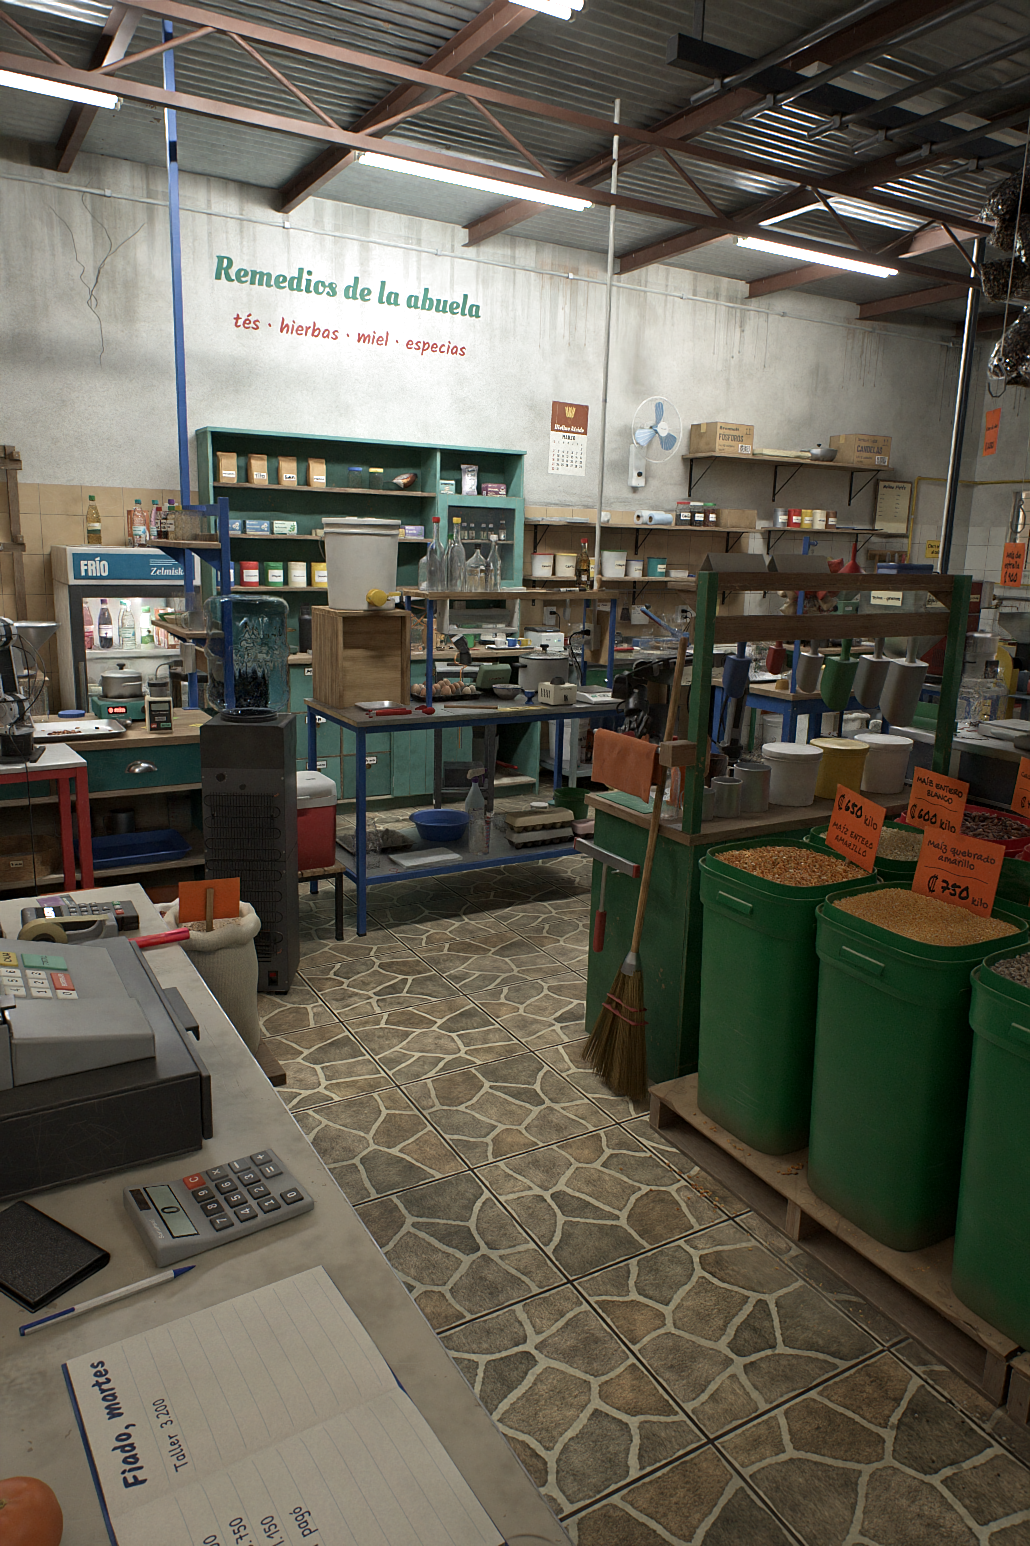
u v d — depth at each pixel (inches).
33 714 208.14
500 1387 75.08
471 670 212.25
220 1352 31.68
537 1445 70.34
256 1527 26.11
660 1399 74.41
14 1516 24.41
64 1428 29.18
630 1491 67.12
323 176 192.53
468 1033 128.74
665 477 276.95
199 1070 41.90
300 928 161.56
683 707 296.10
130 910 66.27
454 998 138.44
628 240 243.25
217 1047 51.02
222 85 164.62
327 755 221.74
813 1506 66.42
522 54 151.27
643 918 113.34
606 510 269.72
